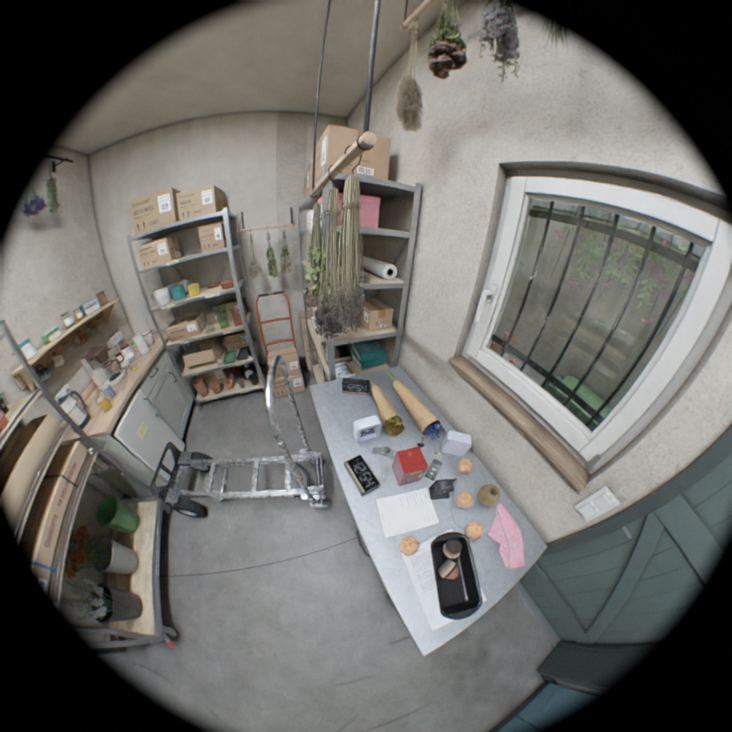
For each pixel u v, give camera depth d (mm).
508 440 686
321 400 1075
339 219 777
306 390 2330
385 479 750
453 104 389
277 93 630
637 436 273
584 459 435
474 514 626
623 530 303
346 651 542
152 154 580
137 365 1079
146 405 1032
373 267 1136
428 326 1032
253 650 437
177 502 905
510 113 264
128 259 998
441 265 830
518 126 276
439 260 832
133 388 907
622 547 309
